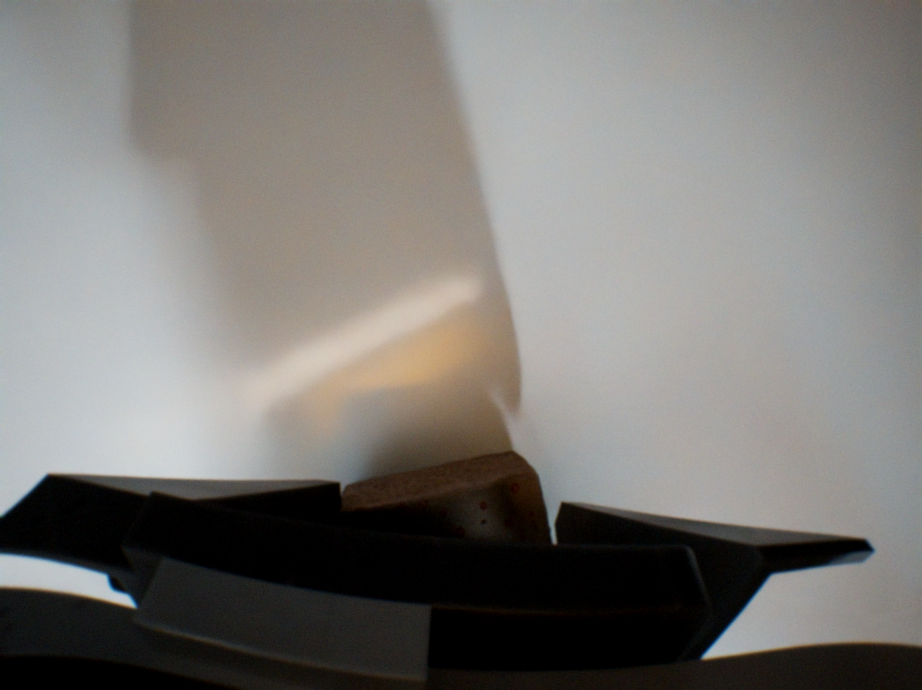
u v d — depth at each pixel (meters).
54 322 0.151
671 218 0.174
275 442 0.159
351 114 0.164
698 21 0.180
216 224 0.158
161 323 0.156
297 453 0.159
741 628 0.173
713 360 0.174
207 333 0.157
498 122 0.169
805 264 0.180
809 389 0.178
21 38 0.152
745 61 0.182
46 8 0.153
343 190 0.163
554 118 0.171
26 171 0.151
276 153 0.161
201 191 0.158
